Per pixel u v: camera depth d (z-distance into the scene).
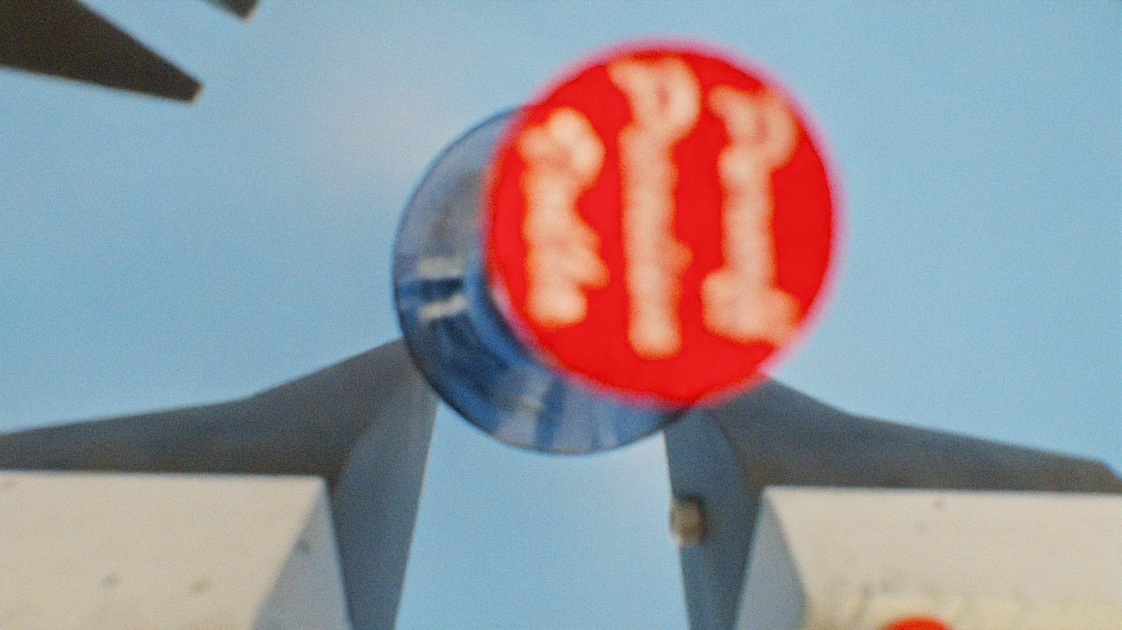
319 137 0.284
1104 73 0.288
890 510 0.054
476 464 0.293
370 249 0.287
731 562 0.065
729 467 0.066
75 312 0.286
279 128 0.283
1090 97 0.289
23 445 0.062
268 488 0.054
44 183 0.283
